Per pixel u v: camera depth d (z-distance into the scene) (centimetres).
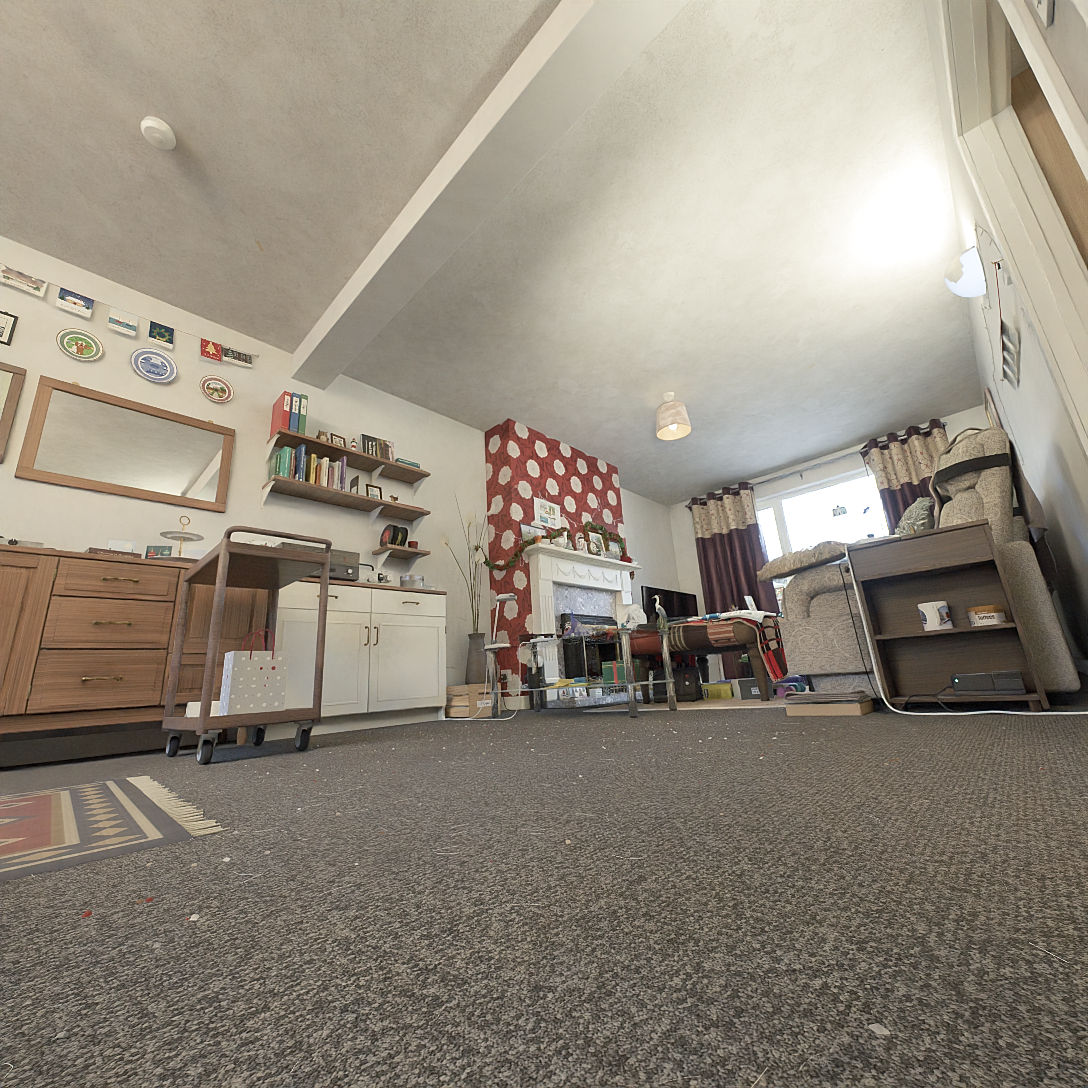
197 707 187.1
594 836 58.2
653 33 159.2
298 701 239.5
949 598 170.3
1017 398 245.7
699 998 28.1
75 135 192.4
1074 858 43.2
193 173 209.1
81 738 209.4
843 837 52.2
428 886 46.7
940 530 163.9
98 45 166.9
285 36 167.9
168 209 223.4
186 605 202.8
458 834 62.7
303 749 175.1
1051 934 32.0
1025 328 177.3
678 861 48.7
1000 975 28.3
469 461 416.5
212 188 215.6
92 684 184.8
